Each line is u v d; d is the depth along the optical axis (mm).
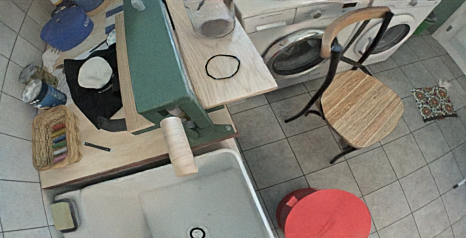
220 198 783
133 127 370
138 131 380
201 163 595
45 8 705
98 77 569
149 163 563
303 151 1363
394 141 1332
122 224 618
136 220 703
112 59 544
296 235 799
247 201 773
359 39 1118
